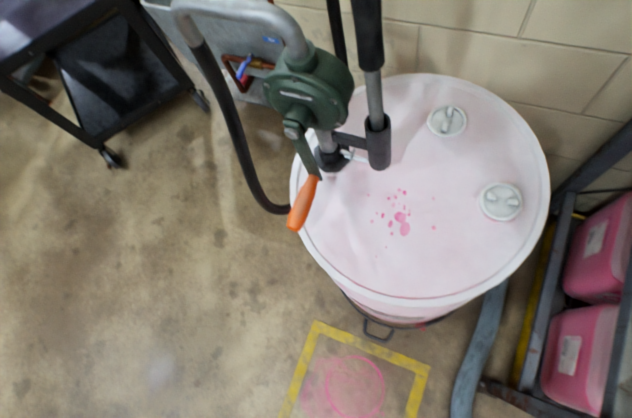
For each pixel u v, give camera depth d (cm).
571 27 71.3
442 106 73.2
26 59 132.1
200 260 166.2
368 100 52.3
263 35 120.3
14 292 180.1
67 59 194.4
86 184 191.6
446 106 73.0
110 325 165.1
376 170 68.3
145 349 158.6
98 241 179.7
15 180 201.8
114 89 181.3
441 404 131.2
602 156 94.5
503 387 113.4
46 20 132.2
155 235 174.6
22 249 186.9
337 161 72.7
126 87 180.1
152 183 183.8
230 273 161.6
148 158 189.0
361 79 109.9
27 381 164.6
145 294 166.3
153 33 147.8
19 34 132.8
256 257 161.5
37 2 136.4
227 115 66.9
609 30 69.1
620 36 69.4
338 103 50.6
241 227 167.2
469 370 127.2
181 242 170.8
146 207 180.3
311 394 140.5
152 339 159.3
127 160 191.2
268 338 149.9
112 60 187.6
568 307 119.9
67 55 195.3
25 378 165.2
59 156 200.9
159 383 153.0
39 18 133.3
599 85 81.1
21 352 169.5
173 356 155.3
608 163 96.0
